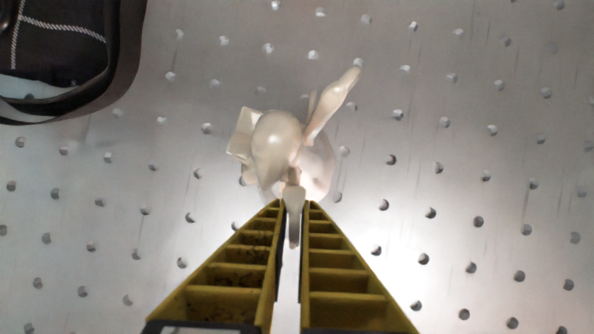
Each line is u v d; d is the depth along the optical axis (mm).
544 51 378
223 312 94
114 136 386
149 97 387
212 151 382
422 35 382
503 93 377
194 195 381
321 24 385
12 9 357
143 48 389
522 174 372
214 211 379
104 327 377
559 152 372
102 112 387
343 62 383
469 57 379
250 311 94
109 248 381
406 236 373
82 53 375
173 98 386
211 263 105
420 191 374
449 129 377
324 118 150
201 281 102
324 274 103
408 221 373
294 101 382
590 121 373
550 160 372
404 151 377
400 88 380
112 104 387
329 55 383
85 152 386
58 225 383
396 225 374
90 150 386
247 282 105
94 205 383
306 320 81
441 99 378
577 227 369
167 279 377
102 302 378
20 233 384
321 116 150
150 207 381
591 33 377
